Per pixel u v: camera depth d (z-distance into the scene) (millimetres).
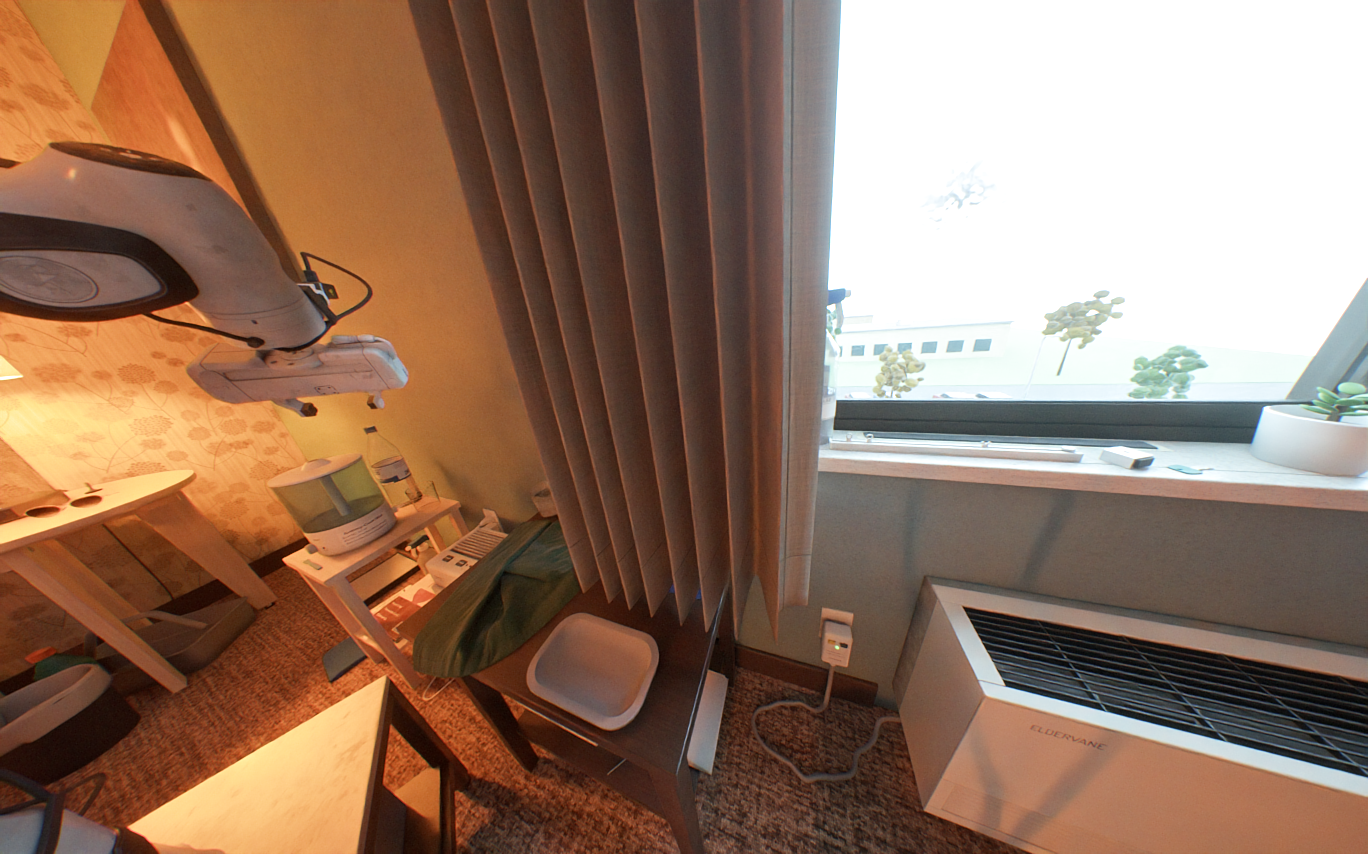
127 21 719
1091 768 366
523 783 690
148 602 1182
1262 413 377
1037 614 468
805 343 280
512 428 845
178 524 1065
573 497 429
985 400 520
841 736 713
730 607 707
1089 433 477
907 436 550
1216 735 323
